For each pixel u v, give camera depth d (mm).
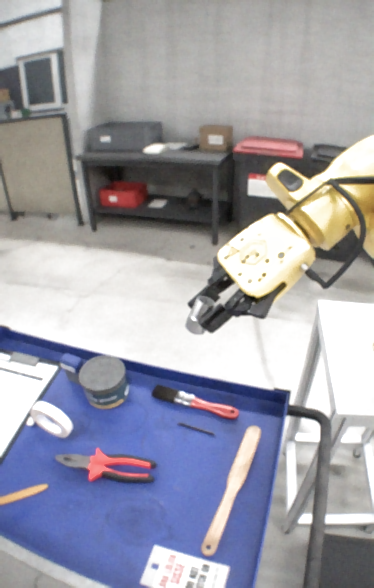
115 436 665
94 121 3051
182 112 3117
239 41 2608
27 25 4751
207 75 2853
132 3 2507
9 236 3285
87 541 488
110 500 555
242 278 429
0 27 4789
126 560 471
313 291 2623
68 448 631
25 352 835
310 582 436
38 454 610
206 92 2955
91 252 3000
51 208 3434
